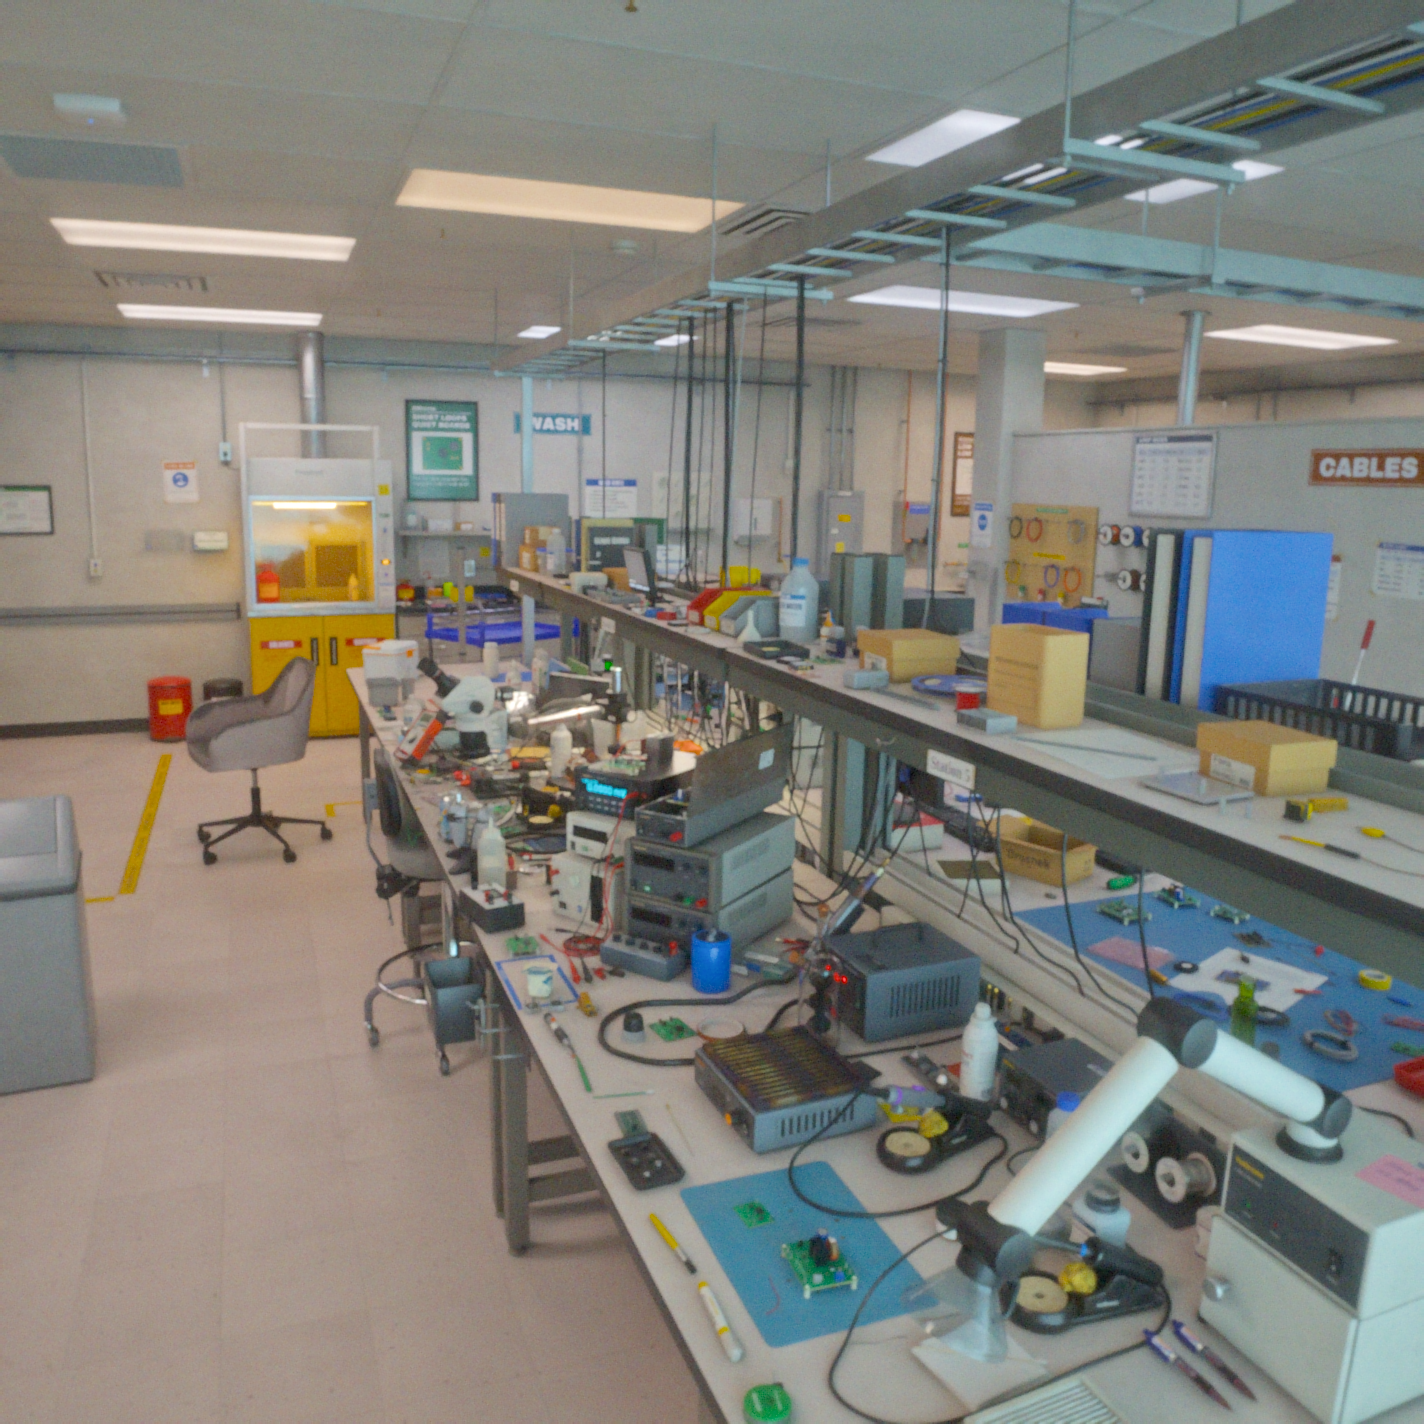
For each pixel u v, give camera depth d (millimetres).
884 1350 1310
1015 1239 1028
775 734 2592
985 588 7338
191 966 4236
